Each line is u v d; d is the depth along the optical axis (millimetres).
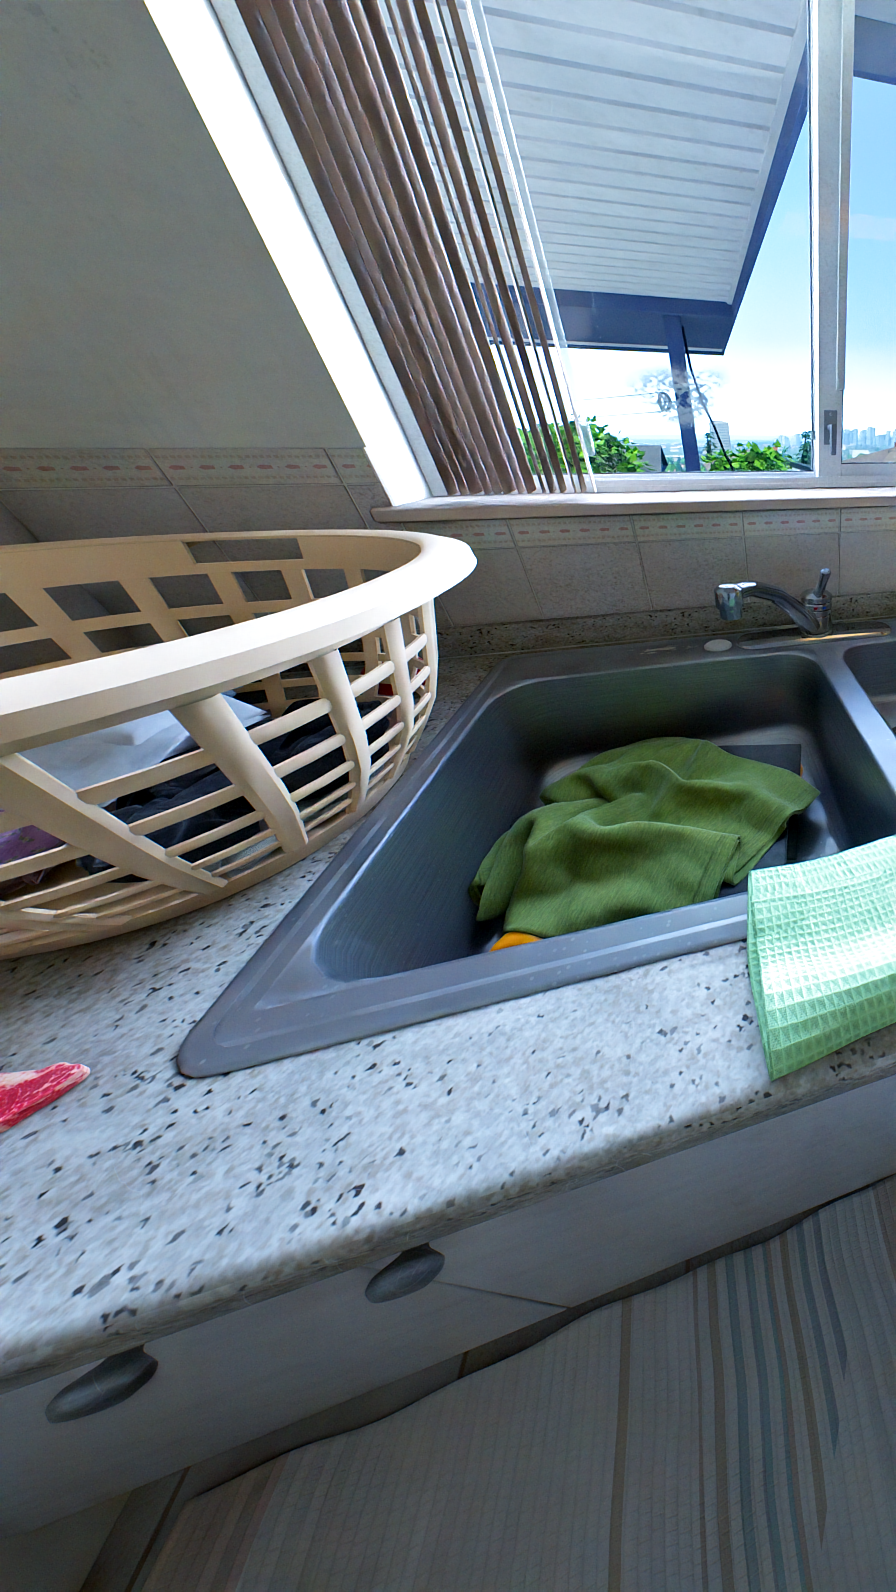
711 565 715
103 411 470
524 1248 349
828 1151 443
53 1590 421
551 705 632
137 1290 176
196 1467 487
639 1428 505
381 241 468
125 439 484
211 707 242
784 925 300
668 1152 226
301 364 489
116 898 263
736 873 457
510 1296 420
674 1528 459
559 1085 232
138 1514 466
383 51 398
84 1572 440
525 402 551
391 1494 471
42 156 385
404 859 382
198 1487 478
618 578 688
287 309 466
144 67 376
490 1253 333
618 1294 587
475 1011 261
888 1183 670
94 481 489
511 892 457
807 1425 507
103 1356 177
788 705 734
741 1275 595
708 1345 550
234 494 524
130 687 194
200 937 299
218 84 415
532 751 627
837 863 348
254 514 538
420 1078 234
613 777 553
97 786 224
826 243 632
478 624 671
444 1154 209
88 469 483
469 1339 464
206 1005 263
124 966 282
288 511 545
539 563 648
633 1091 230
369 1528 457
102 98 379
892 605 830
